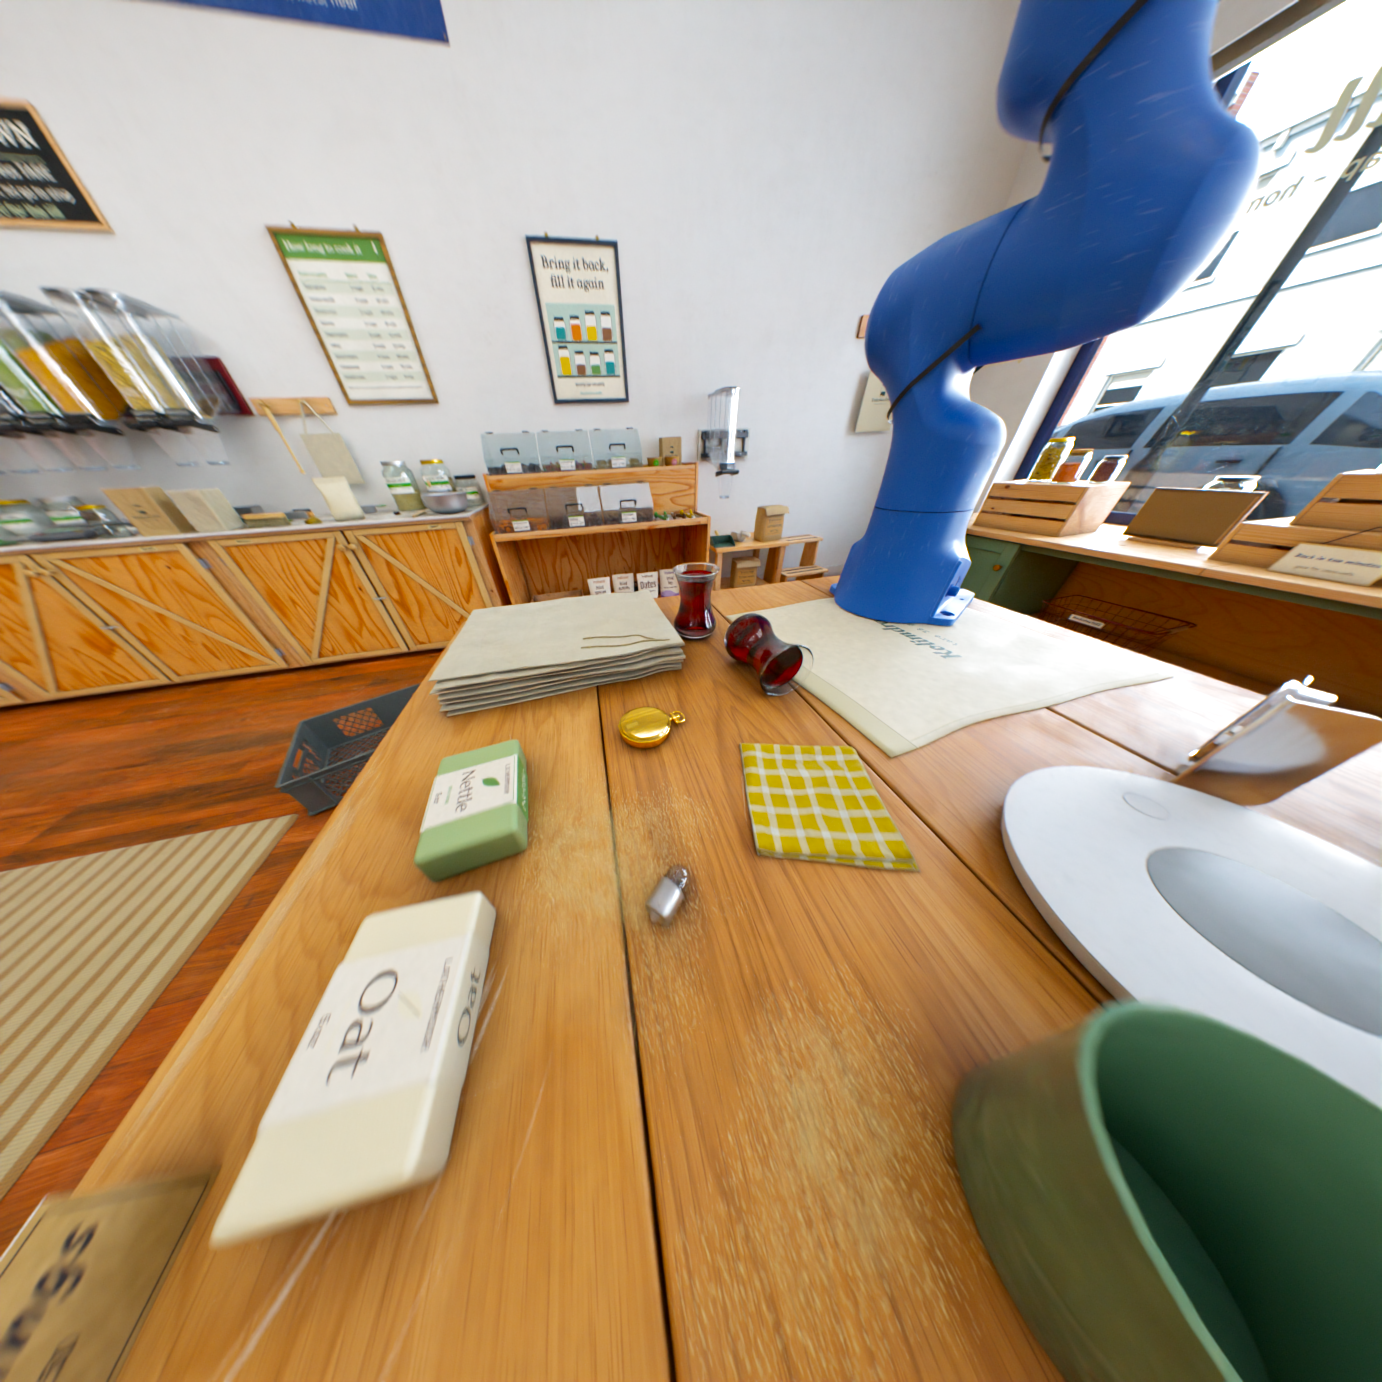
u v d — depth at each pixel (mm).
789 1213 106
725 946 165
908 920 171
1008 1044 134
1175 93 215
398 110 1310
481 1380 89
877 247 1849
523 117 1380
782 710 314
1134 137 224
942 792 233
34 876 977
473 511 1761
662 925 173
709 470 2295
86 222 1290
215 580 1606
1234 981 135
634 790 245
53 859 1028
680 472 2019
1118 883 166
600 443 2068
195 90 1202
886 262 1893
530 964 162
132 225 1319
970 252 298
